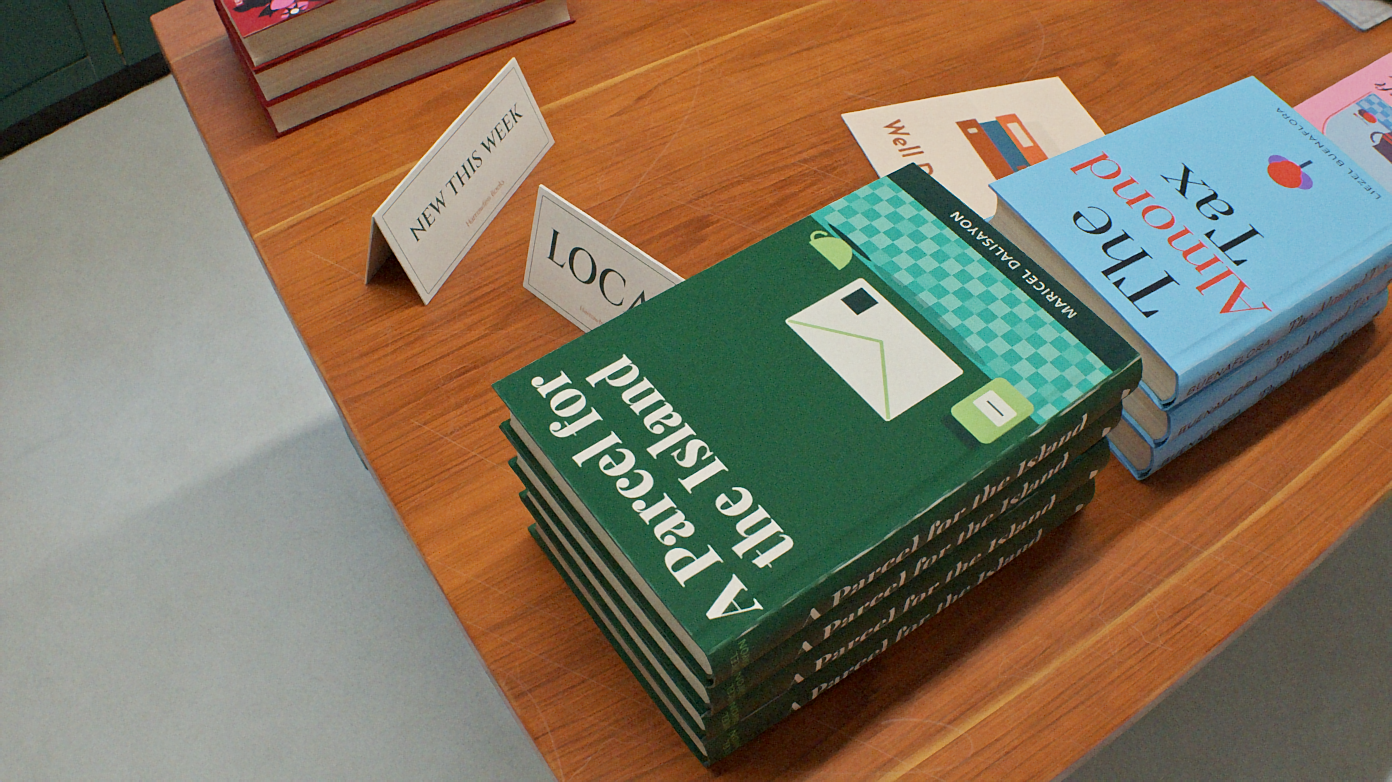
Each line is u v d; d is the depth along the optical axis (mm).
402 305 711
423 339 694
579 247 671
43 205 1907
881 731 546
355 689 1364
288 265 734
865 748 541
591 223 658
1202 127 670
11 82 1867
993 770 532
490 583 596
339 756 1311
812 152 789
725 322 535
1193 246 608
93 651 1383
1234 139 664
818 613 466
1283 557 595
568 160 787
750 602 451
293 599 1438
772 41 867
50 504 1520
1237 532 606
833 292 545
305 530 1500
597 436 498
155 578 1452
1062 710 549
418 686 1369
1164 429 592
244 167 794
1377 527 1473
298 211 764
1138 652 566
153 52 2016
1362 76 821
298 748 1315
